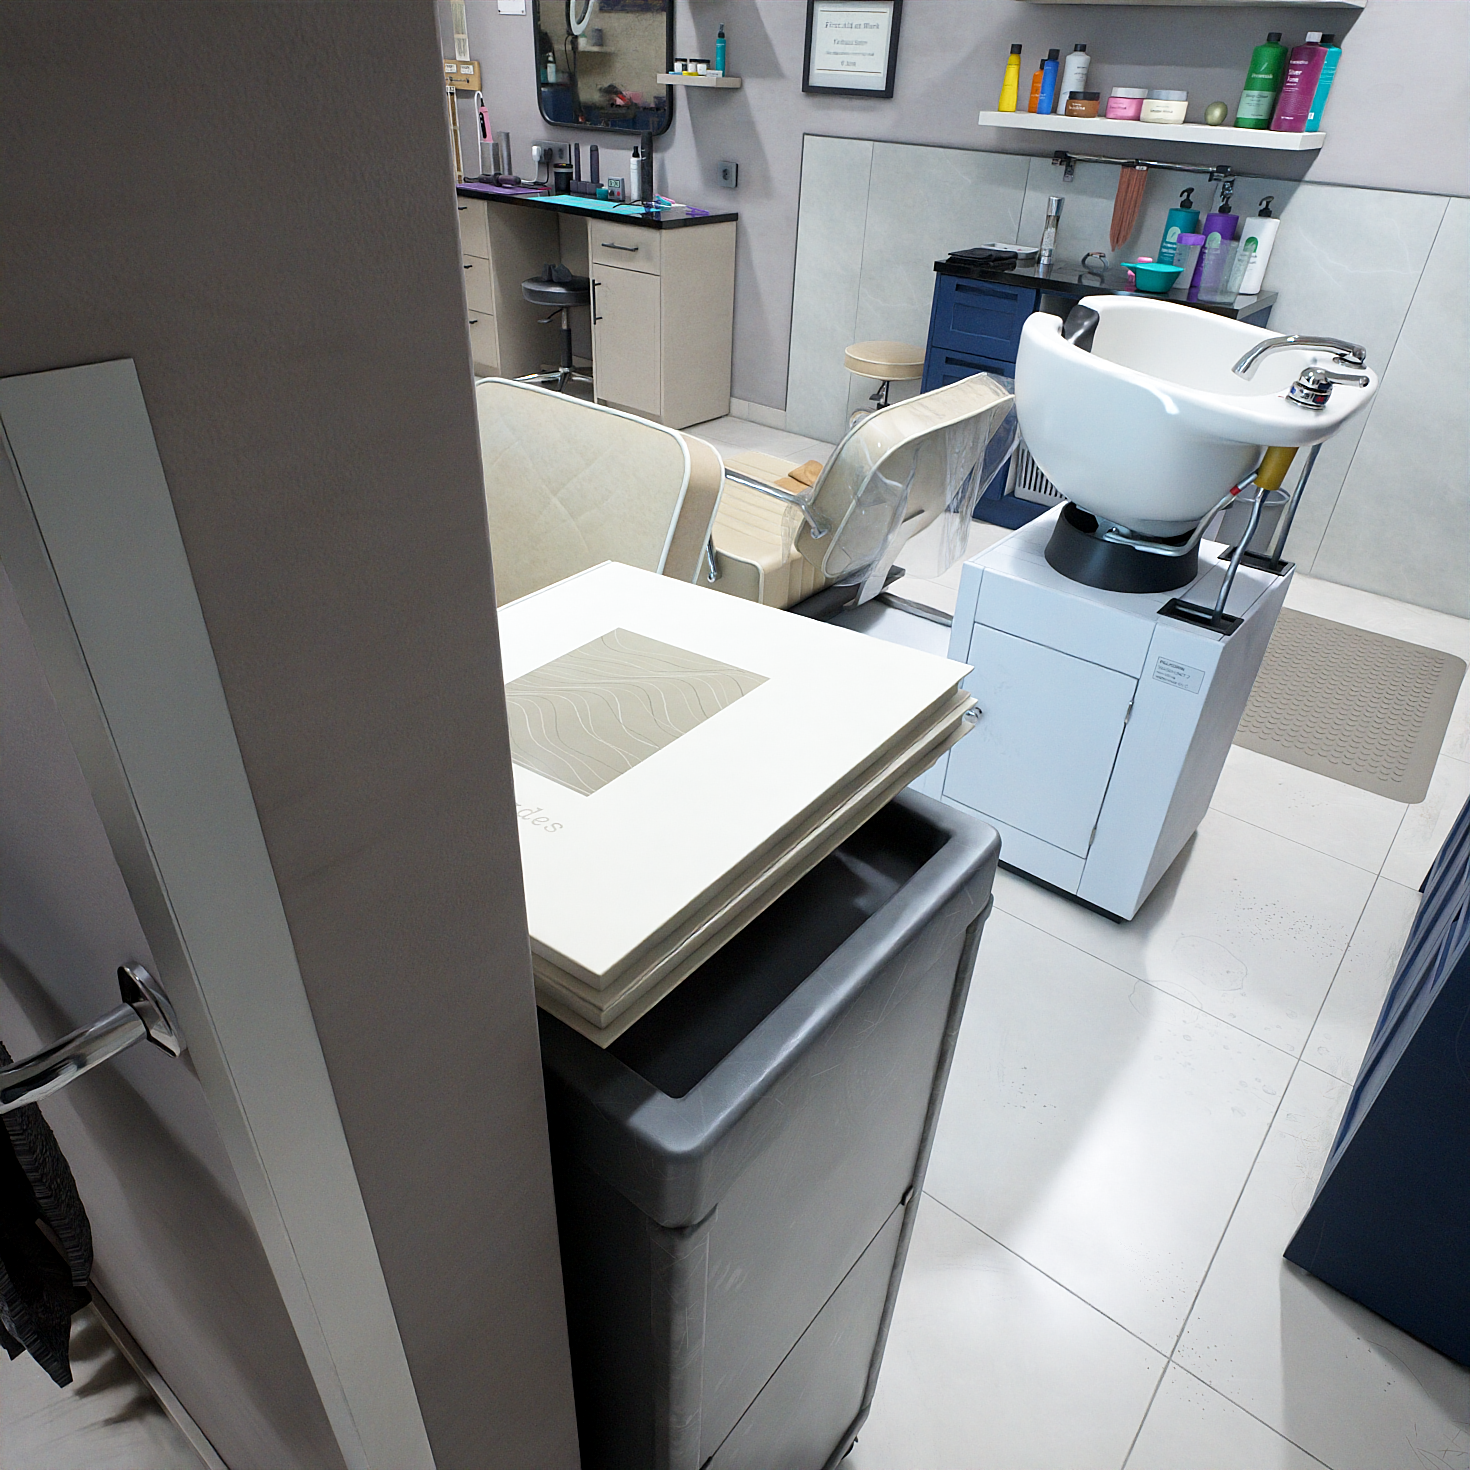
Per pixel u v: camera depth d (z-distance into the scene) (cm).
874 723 60.7
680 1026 57.0
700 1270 53.3
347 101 23.6
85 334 21.3
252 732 27.8
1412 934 171.2
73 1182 41.1
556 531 151.7
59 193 20.0
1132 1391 123.5
